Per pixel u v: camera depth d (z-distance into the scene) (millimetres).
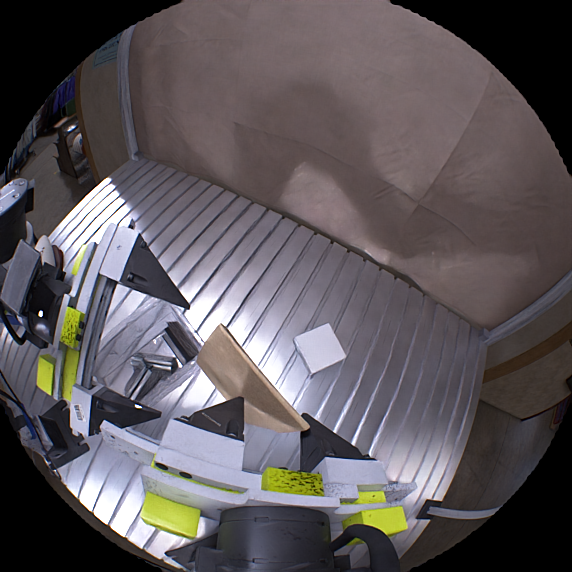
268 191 661
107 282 185
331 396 500
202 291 576
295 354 543
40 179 1841
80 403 148
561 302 485
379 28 219
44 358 138
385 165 460
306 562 58
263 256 628
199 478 96
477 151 322
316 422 185
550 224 294
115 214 625
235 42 338
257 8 240
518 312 500
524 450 1212
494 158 309
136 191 675
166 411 434
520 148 247
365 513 93
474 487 1097
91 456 341
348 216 607
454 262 533
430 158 393
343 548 326
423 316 621
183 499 89
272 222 681
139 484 345
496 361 920
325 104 413
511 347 800
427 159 400
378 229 605
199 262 606
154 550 246
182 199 678
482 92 217
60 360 147
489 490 1050
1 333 375
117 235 178
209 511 94
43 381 133
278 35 302
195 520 86
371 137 422
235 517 84
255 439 440
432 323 630
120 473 345
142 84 488
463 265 522
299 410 479
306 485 100
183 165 716
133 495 326
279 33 297
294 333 552
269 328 548
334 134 458
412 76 281
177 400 449
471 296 582
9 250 105
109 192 662
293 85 398
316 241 673
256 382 168
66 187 1809
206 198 691
